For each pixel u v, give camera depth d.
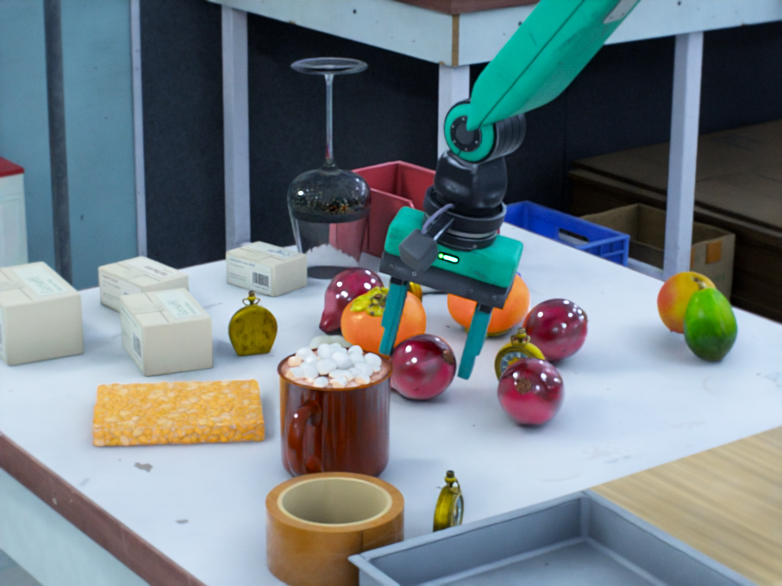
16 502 1.572
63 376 1.670
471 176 1.514
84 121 3.837
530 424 1.559
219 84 4.016
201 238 4.096
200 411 1.553
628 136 4.825
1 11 3.652
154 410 1.552
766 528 1.361
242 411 1.554
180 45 3.929
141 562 1.365
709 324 1.694
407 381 1.598
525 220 4.058
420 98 4.368
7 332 1.679
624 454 1.517
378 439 1.446
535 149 4.636
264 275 1.882
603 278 1.950
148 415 1.543
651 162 4.522
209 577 1.306
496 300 1.559
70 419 1.576
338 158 4.268
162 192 4.001
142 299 1.722
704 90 4.956
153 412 1.549
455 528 1.296
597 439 1.546
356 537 1.275
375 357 1.459
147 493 1.437
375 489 1.342
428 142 4.418
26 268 1.774
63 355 1.714
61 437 1.539
